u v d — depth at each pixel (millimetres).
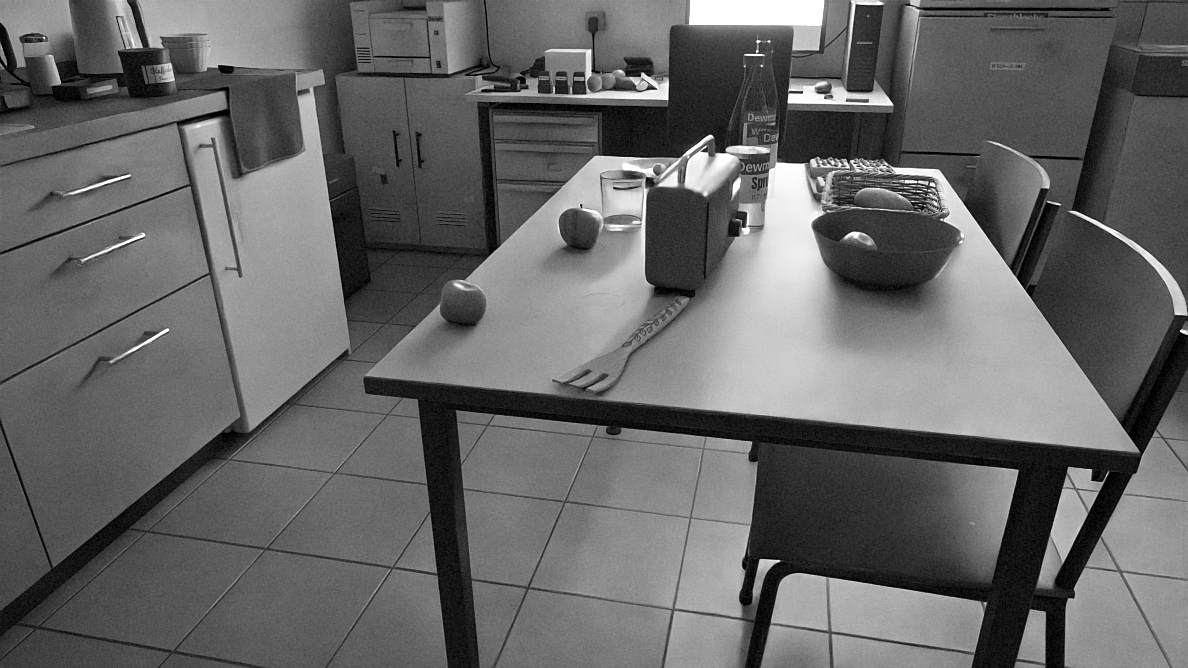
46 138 1458
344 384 2485
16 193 1431
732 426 844
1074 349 1131
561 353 969
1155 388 891
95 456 1650
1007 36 2733
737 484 1993
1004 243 1526
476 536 1816
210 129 1902
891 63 3315
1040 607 1016
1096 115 2912
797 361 946
